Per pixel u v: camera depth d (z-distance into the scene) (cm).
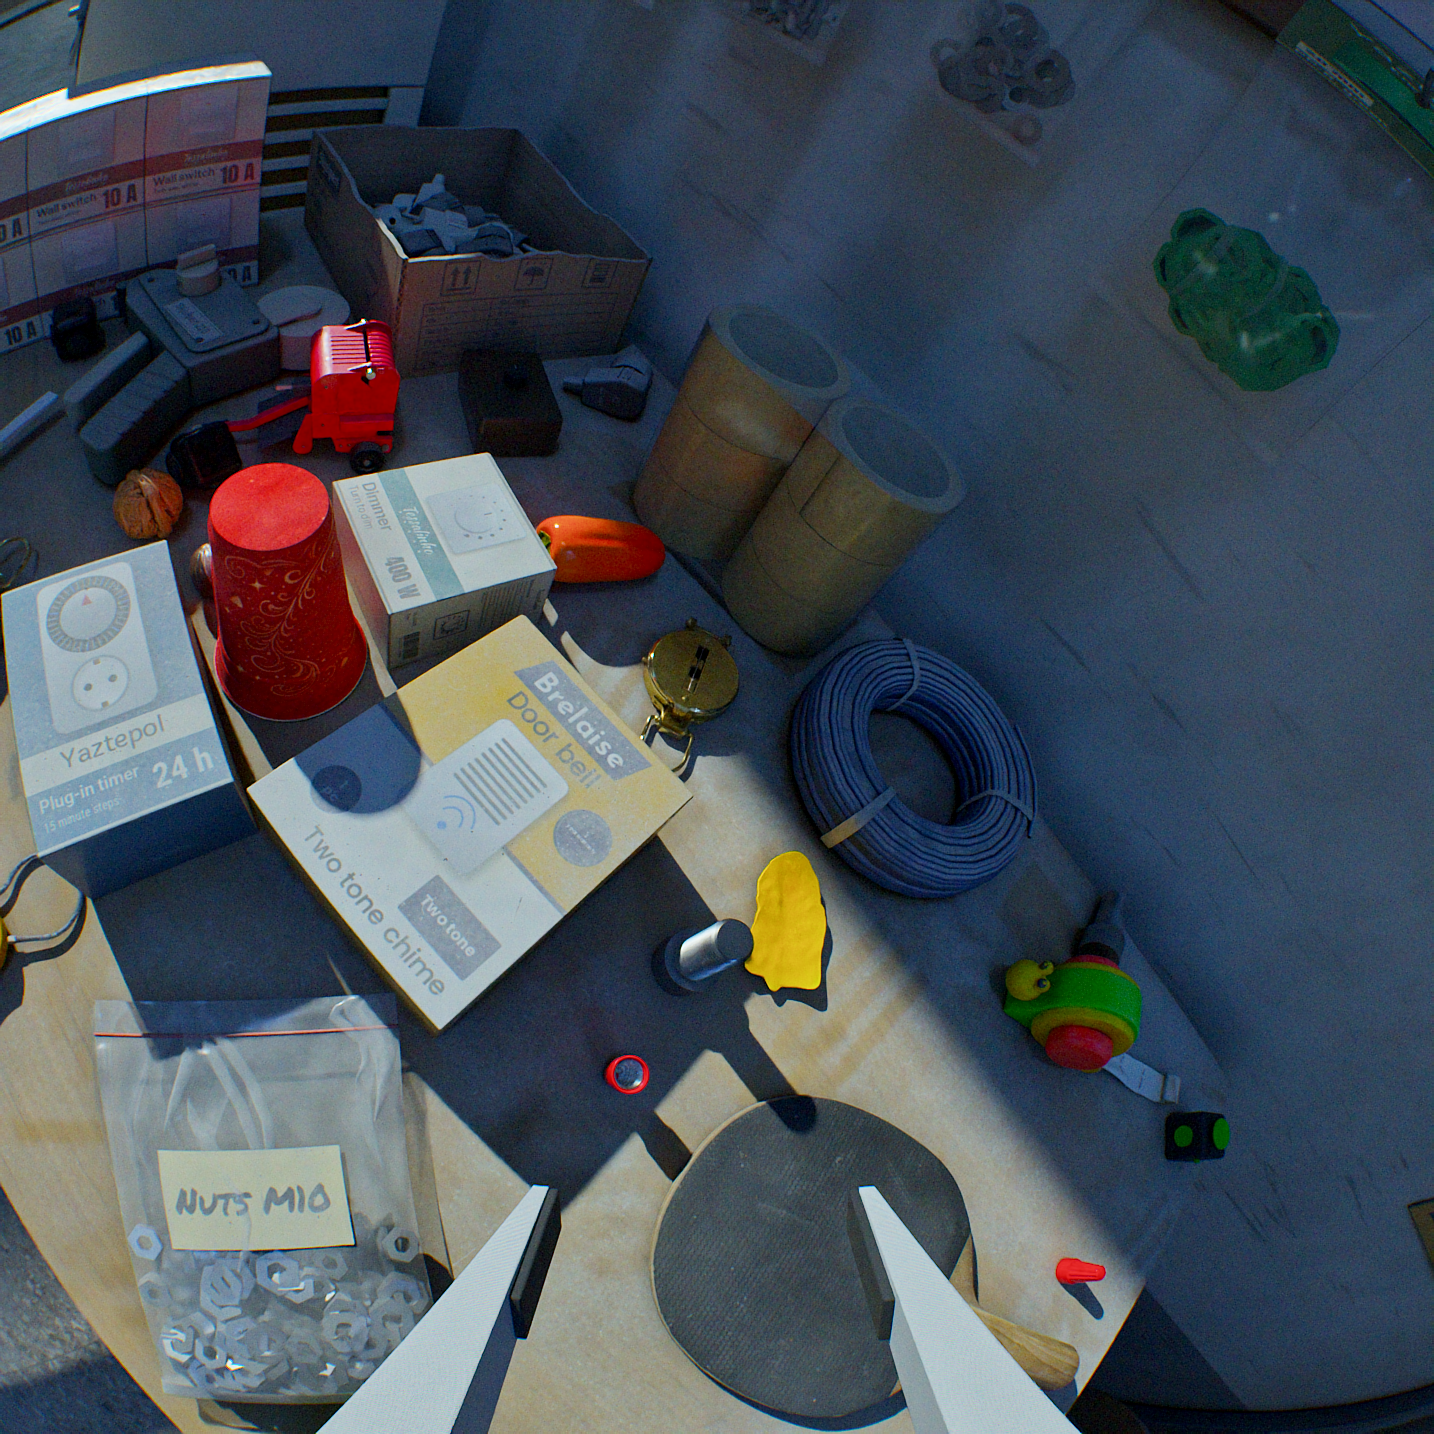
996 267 37.2
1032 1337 26.7
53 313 31.5
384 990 27.4
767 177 44.4
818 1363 24.4
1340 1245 40.7
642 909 34.2
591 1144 27.6
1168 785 43.1
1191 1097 42.0
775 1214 27.9
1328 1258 42.0
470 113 62.1
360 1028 25.1
